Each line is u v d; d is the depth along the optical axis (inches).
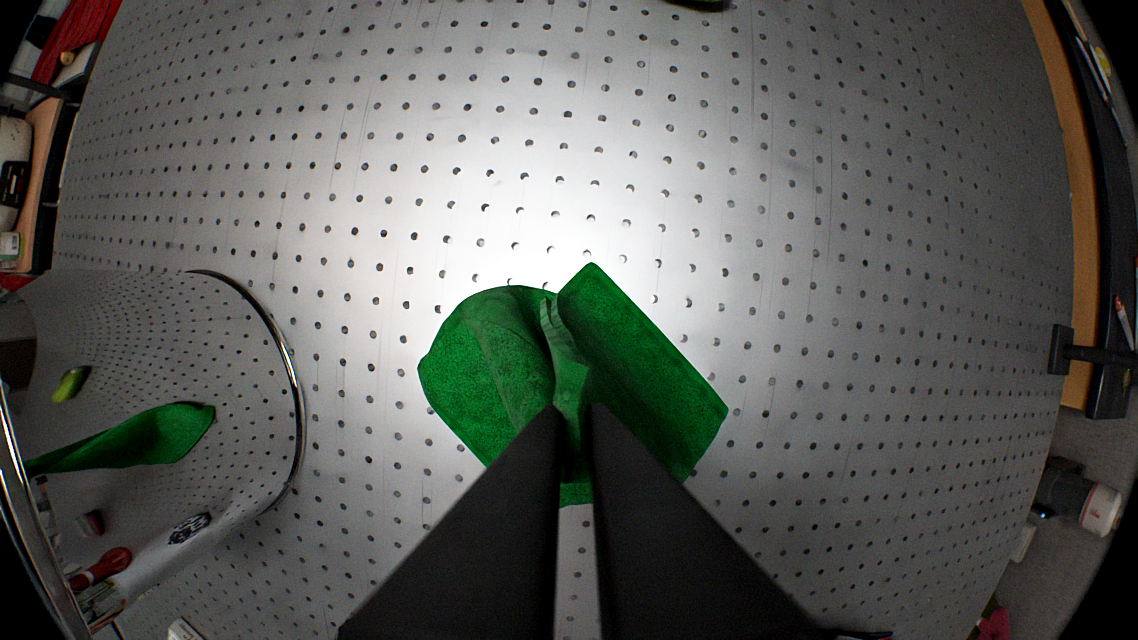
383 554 12.01
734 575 2.04
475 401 11.45
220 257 11.85
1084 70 8.88
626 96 11.45
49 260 22.98
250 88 11.67
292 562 12.13
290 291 11.82
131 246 11.96
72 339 4.68
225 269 11.86
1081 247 12.32
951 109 11.13
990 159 11.13
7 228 12.25
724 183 11.46
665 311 11.60
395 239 11.70
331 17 11.55
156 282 8.36
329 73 11.60
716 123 11.41
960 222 11.27
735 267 11.52
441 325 11.04
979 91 11.04
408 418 11.84
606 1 11.36
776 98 11.34
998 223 11.20
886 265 11.57
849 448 11.59
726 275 11.64
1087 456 13.74
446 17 11.48
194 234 11.86
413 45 11.53
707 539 2.41
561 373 4.78
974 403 11.43
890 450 11.56
